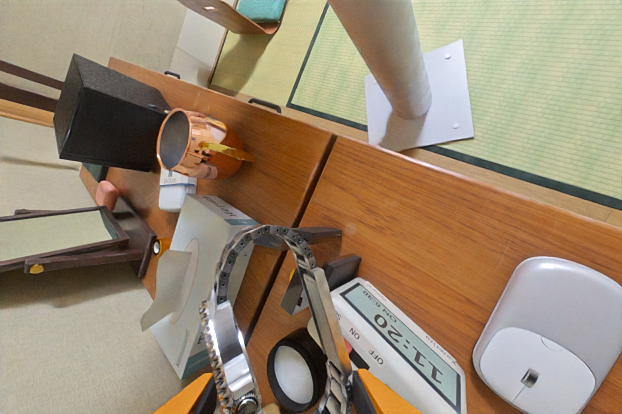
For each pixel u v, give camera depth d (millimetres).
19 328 348
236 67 1619
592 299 144
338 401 95
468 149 839
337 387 97
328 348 99
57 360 330
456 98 862
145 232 482
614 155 652
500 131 794
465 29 880
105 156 446
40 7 1088
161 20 1429
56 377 313
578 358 144
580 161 686
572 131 701
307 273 103
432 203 214
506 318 165
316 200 282
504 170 778
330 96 1179
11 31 1057
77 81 380
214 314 75
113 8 1261
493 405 178
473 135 823
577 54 710
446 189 209
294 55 1337
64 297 418
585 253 160
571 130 702
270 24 1453
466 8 885
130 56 1391
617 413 147
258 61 1500
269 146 332
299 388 238
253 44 1543
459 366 185
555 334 150
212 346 69
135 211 538
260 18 1433
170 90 511
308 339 248
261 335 308
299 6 1351
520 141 763
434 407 140
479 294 189
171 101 504
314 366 227
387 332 173
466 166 837
